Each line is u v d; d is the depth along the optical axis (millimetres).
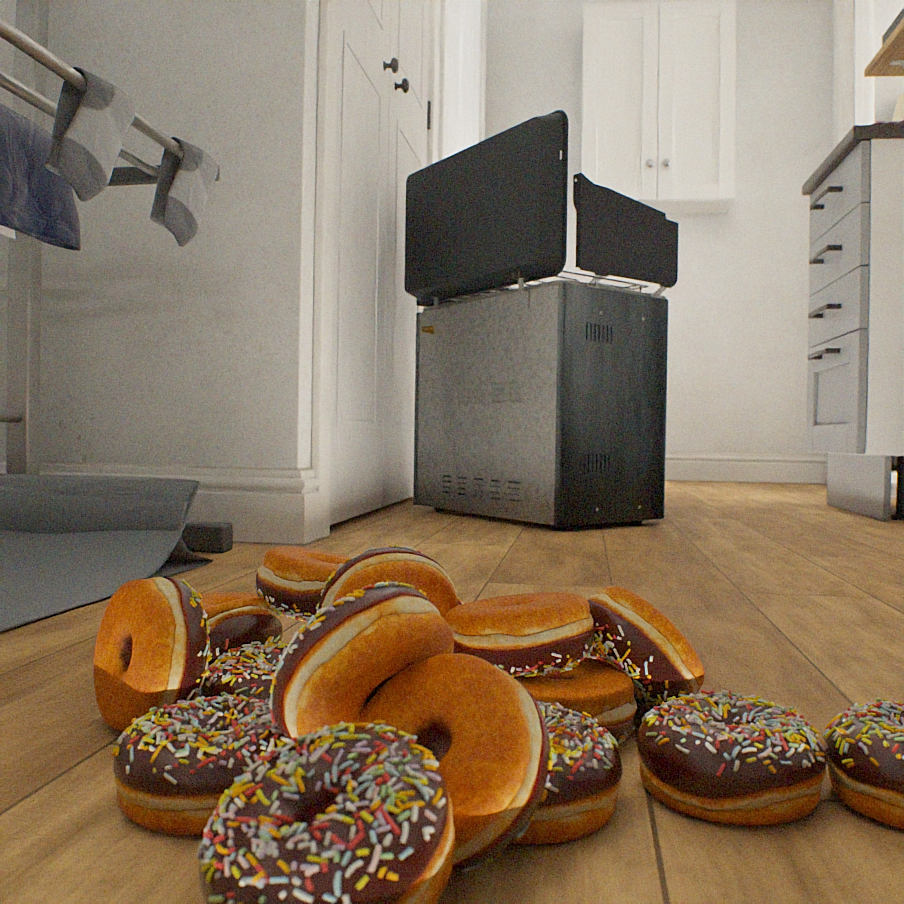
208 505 1334
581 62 3497
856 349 1869
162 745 371
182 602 482
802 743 389
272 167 1324
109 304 1373
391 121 1902
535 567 1141
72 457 1389
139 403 1368
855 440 1866
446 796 295
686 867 345
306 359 1355
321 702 359
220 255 1341
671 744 399
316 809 303
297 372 1324
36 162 1022
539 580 1039
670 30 3224
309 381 1372
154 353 1362
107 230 1371
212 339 1345
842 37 3194
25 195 1008
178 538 1032
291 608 559
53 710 524
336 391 1529
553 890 327
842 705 560
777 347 3397
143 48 1355
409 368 2153
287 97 1318
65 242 1071
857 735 397
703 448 3452
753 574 1105
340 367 1538
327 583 536
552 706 431
